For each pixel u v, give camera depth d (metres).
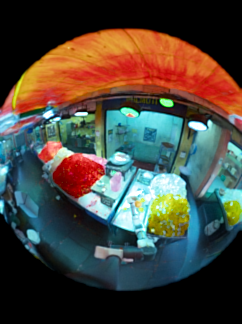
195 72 0.242
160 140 3.470
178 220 0.636
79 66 0.347
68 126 5.197
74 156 1.334
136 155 4.206
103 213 0.941
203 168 1.976
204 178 1.790
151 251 0.253
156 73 0.575
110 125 2.521
